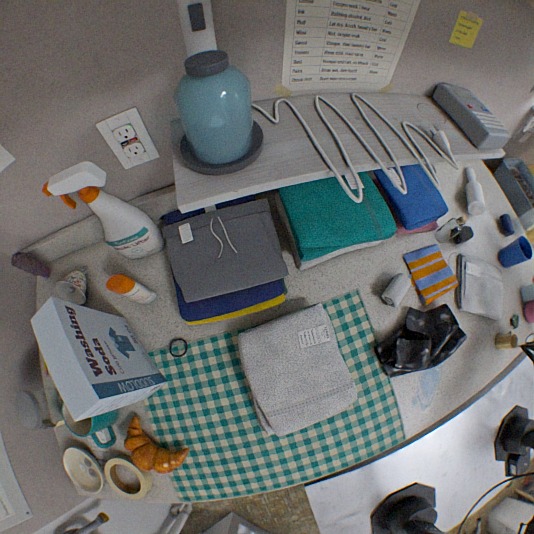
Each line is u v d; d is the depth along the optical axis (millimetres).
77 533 195
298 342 383
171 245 444
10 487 138
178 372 408
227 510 889
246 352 381
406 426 369
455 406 374
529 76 272
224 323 443
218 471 341
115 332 356
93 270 475
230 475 339
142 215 398
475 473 382
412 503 349
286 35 236
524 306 445
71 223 433
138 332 432
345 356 421
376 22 220
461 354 414
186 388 398
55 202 358
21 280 438
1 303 347
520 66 251
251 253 433
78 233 440
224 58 163
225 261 429
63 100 203
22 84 143
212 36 176
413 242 504
